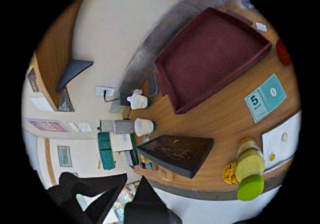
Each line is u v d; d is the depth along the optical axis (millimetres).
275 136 58
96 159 1348
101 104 567
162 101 348
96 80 358
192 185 217
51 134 617
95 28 137
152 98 402
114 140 458
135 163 473
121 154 1776
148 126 337
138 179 1700
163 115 342
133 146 515
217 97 188
